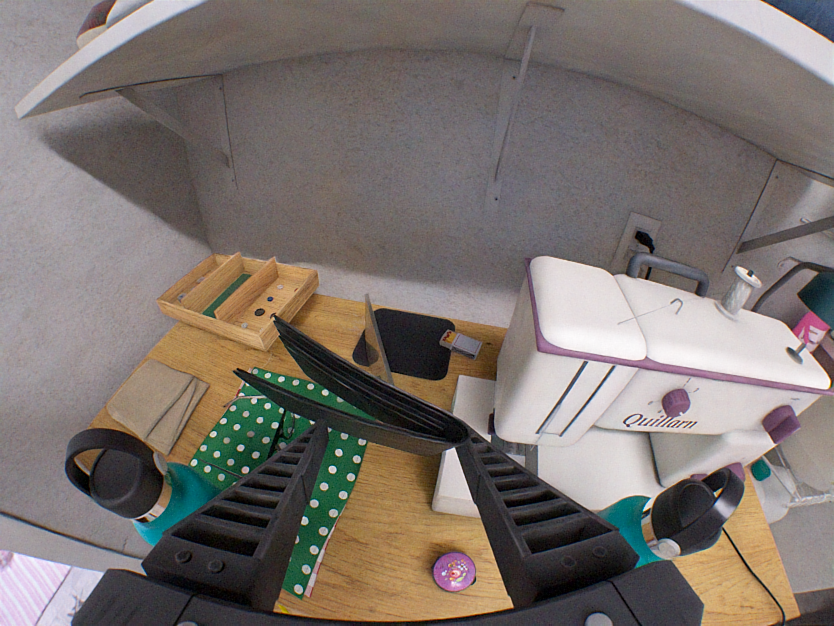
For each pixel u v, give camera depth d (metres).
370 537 0.304
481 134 0.412
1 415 0.197
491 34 0.215
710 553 0.226
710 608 0.169
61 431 0.300
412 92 0.392
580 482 0.282
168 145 0.464
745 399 0.156
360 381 0.142
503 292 0.581
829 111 0.064
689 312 0.188
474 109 0.390
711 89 0.146
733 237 0.365
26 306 0.243
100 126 0.300
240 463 0.358
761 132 0.180
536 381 0.192
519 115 0.379
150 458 0.126
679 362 0.156
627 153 0.362
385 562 0.280
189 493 0.156
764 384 0.139
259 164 0.516
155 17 0.101
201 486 0.169
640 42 0.124
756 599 0.153
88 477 0.105
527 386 0.200
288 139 0.475
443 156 0.448
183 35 0.142
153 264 0.511
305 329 0.581
